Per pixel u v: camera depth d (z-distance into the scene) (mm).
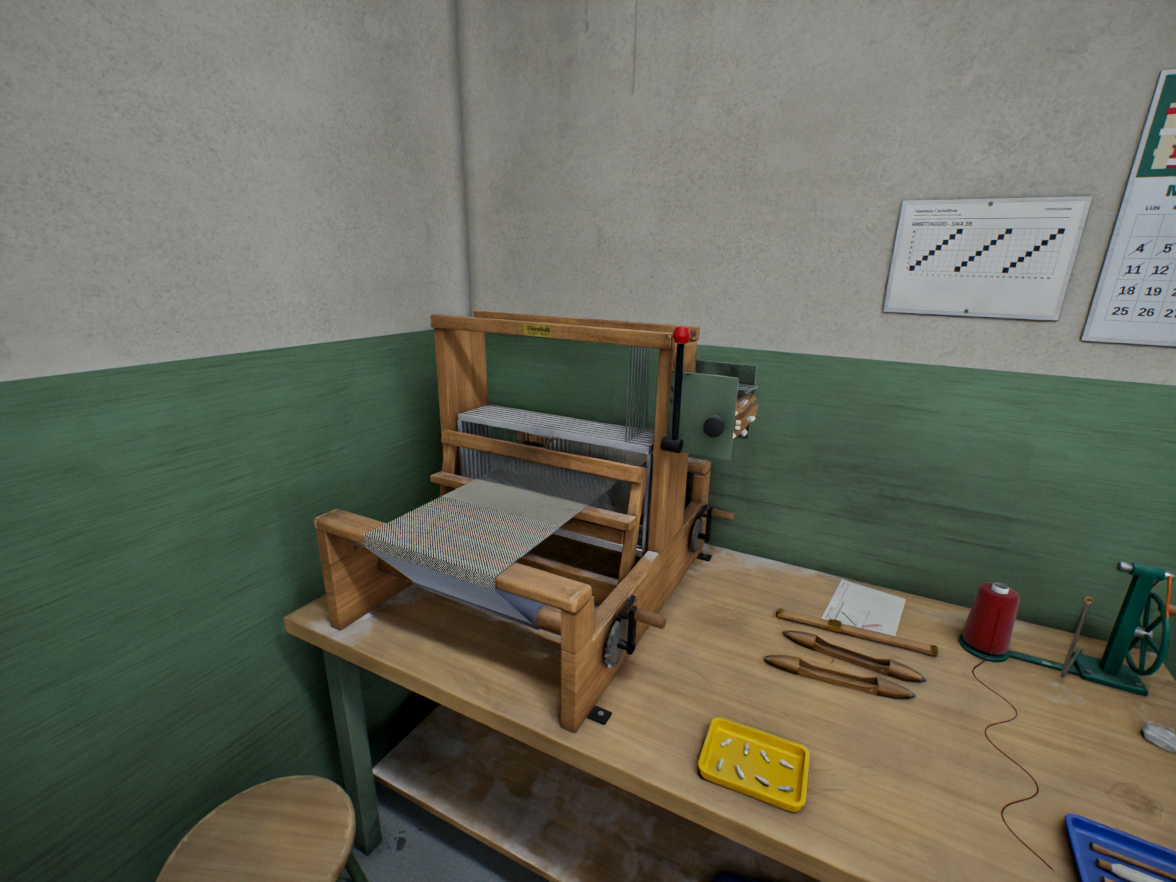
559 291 1570
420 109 1431
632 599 1026
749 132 1244
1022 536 1218
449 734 1575
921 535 1311
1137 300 1025
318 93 1184
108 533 975
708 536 1380
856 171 1173
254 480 1197
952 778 859
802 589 1358
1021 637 1199
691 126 1295
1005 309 1118
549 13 1372
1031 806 817
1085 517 1157
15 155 799
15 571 873
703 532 1517
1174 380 1036
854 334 1259
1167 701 1028
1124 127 976
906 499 1305
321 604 1249
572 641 866
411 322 1522
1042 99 1013
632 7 1283
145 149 933
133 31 894
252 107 1071
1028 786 849
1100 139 993
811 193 1221
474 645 1129
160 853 1147
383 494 1533
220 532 1150
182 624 1112
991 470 1210
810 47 1150
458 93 1539
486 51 1473
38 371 859
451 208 1587
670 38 1264
